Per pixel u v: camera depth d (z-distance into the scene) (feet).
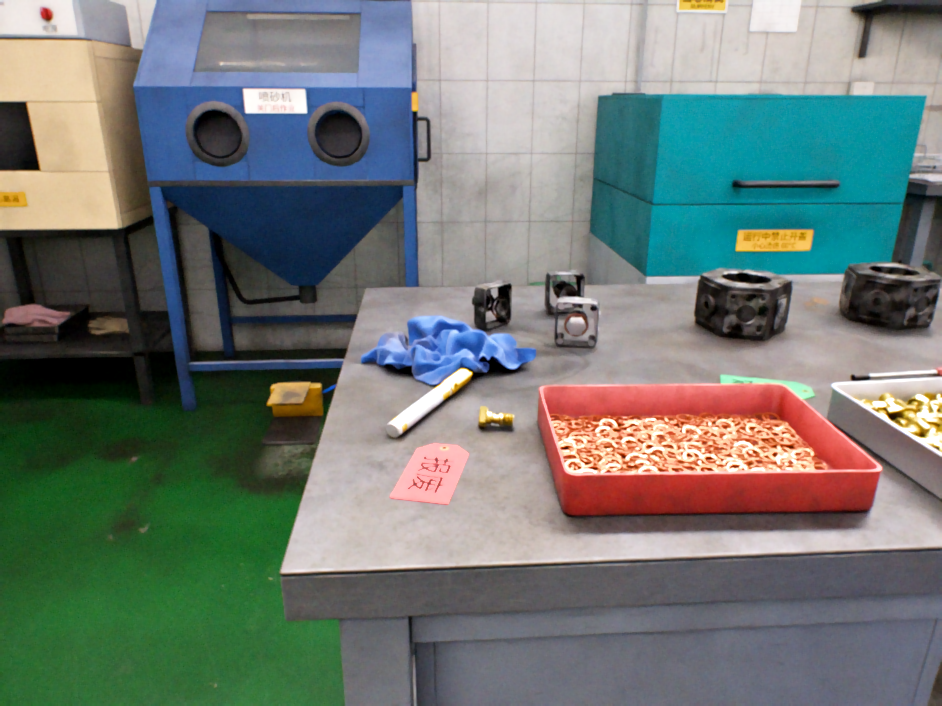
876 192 7.457
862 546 1.512
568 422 2.031
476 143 9.809
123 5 8.047
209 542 6.026
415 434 2.009
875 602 1.726
